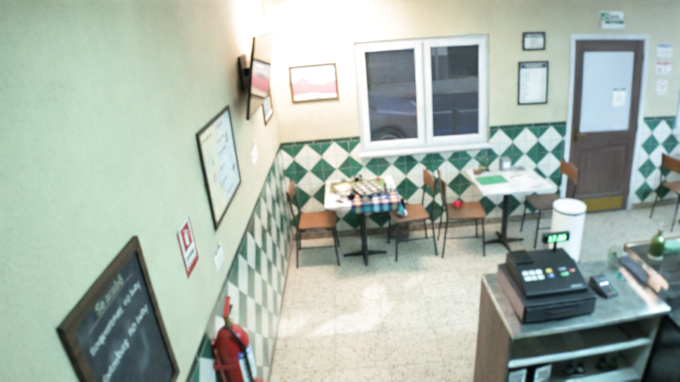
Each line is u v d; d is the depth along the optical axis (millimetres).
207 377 1903
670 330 2036
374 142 4835
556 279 2167
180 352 1645
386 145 4819
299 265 4686
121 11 1367
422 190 4994
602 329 2322
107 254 1206
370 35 4394
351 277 4389
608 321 2039
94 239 1146
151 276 1477
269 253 3657
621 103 4632
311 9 4301
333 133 4759
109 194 1248
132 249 1318
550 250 2366
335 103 4643
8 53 831
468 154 4842
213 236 2218
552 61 4467
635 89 4557
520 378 2356
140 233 1427
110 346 1136
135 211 1406
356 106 4655
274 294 3710
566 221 3995
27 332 832
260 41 2858
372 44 4459
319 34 4390
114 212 1269
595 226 4815
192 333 1795
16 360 784
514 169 4670
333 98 4607
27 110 897
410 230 5173
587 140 4779
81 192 1102
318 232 5179
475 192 5003
